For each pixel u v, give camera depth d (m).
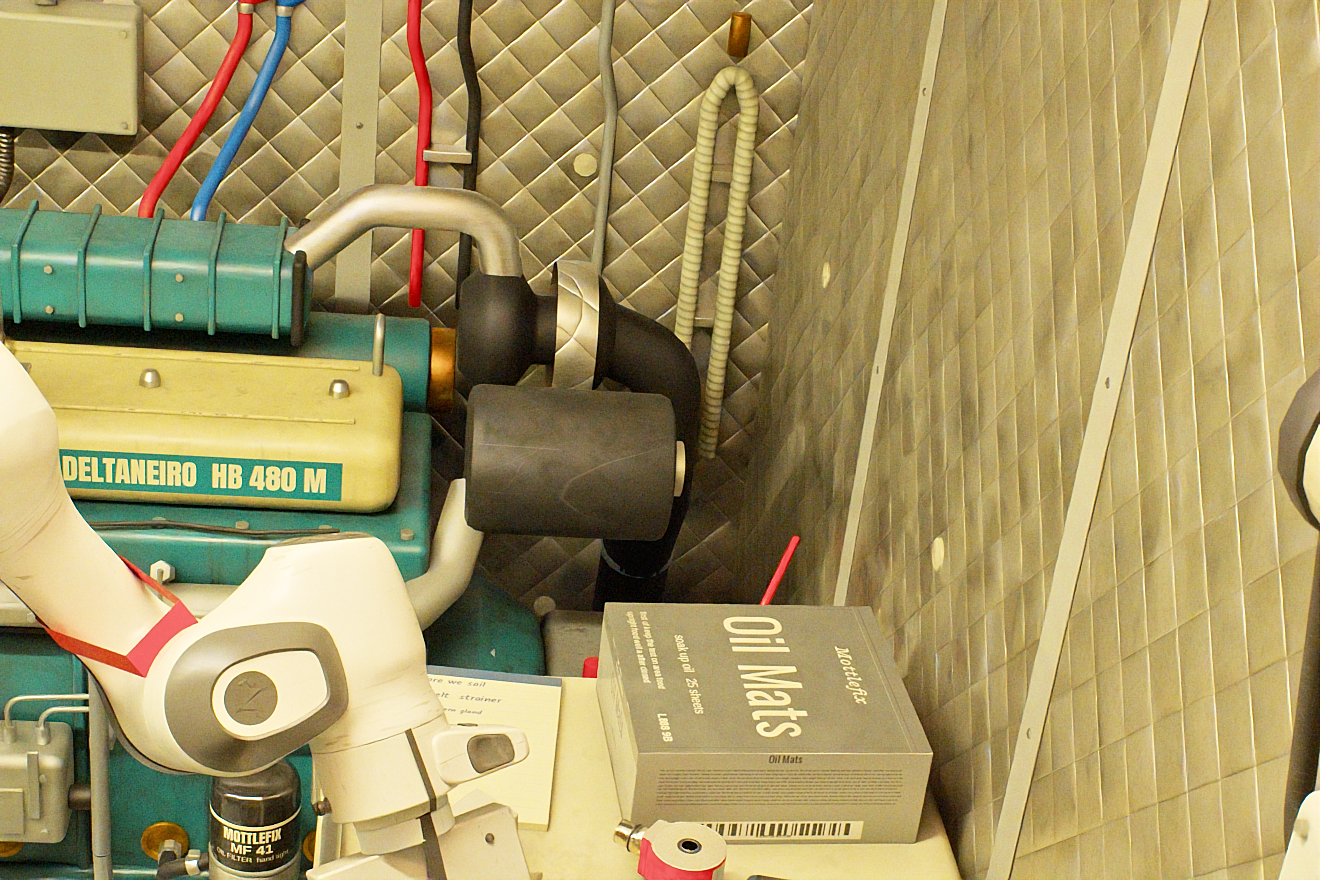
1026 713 1.580
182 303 2.316
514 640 2.389
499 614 2.407
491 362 2.361
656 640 1.777
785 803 1.676
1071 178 1.545
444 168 2.634
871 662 1.783
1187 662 1.276
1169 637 1.307
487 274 2.375
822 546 2.354
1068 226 1.546
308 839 2.327
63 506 1.314
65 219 2.349
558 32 2.567
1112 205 1.453
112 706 1.355
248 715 1.251
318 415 2.215
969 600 1.755
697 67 2.604
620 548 2.638
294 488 2.188
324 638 1.283
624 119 2.627
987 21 1.792
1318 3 1.140
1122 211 1.432
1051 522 1.550
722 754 1.644
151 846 2.315
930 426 1.911
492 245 2.353
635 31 2.575
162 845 2.309
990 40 1.780
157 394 2.217
